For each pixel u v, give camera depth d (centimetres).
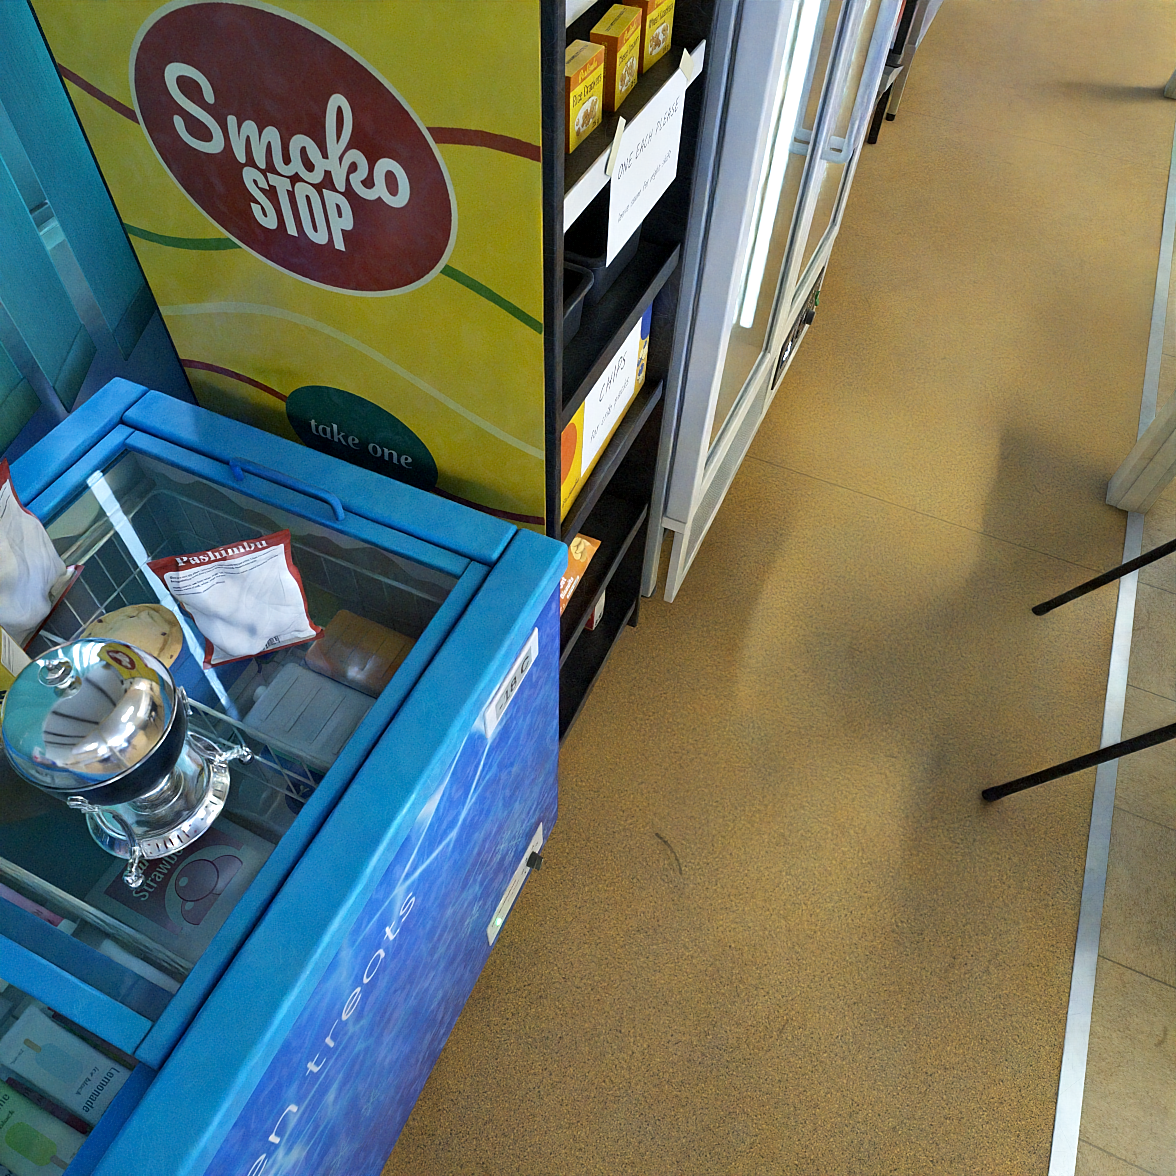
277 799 126.4
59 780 64.9
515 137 71.9
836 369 246.4
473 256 82.7
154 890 118.5
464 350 92.3
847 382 243.3
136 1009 72.8
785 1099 140.8
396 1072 115.5
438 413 101.7
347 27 71.0
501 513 110.8
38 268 109.5
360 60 72.7
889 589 201.4
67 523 107.9
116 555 117.6
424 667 90.9
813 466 223.9
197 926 115.8
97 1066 85.0
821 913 158.2
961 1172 135.6
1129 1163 136.8
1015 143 323.6
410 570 105.5
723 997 149.5
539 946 153.7
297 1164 90.1
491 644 91.7
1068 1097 141.6
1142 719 183.0
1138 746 144.0
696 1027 146.7
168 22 78.0
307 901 75.8
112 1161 64.5
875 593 200.7
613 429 129.2
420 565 103.6
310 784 101.2
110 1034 70.1
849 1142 137.5
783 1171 135.1
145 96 85.4
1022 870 163.6
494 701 95.3
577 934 155.1
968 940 156.0
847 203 297.1
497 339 89.2
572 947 153.7
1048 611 196.0
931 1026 147.6
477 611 94.1
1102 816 169.9
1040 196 302.5
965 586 202.4
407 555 99.7
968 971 152.9
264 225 91.4
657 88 93.4
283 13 72.6
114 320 118.9
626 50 87.7
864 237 285.3
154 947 82.4
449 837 99.1
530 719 114.6
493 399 96.0
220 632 87.4
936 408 237.8
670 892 159.8
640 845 164.8
